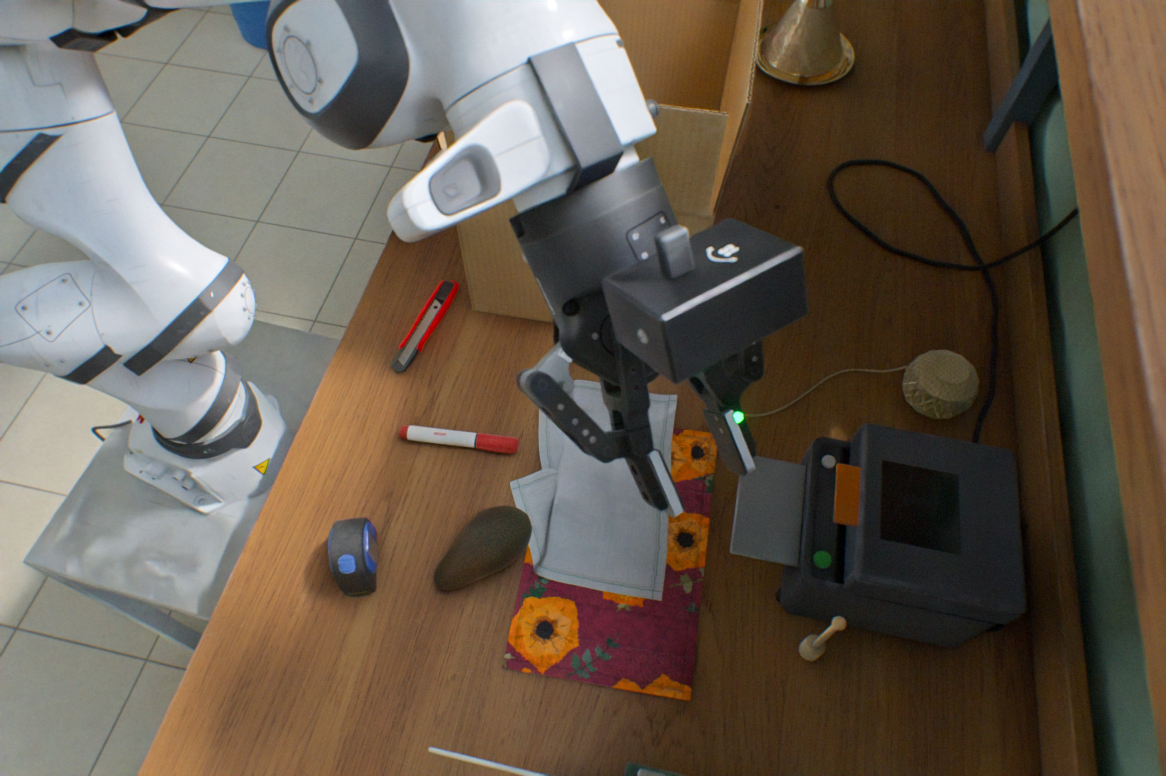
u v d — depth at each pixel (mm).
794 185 1135
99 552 1016
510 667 778
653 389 953
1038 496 842
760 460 812
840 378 963
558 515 836
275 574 830
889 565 685
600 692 770
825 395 950
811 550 739
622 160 358
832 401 946
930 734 752
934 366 892
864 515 710
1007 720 759
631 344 321
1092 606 774
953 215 1099
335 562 773
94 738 1566
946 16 1349
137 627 1681
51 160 680
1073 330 918
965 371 889
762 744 747
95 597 1121
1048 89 1072
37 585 1727
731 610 813
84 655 1650
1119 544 750
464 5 326
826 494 771
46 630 1676
